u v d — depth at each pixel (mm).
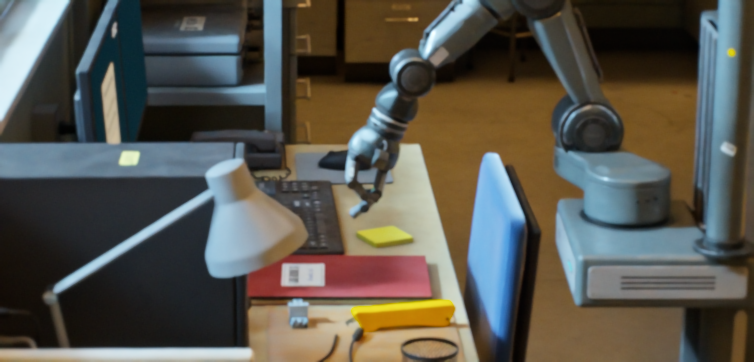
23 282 2576
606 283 2685
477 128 7179
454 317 3069
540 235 3070
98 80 3080
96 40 3179
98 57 3103
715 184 2664
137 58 3815
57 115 3487
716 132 2647
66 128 3489
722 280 2685
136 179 2545
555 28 2863
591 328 5131
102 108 3111
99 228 2561
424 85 2881
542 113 7411
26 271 2572
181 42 4129
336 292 3132
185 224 2565
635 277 2683
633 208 2781
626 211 2783
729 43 2602
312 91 7730
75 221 2556
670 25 8547
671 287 2687
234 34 4171
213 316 2602
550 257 5711
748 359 2795
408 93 2884
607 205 2792
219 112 4944
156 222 2562
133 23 3778
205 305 2597
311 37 7885
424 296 3117
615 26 8537
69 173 2549
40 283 2578
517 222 3055
